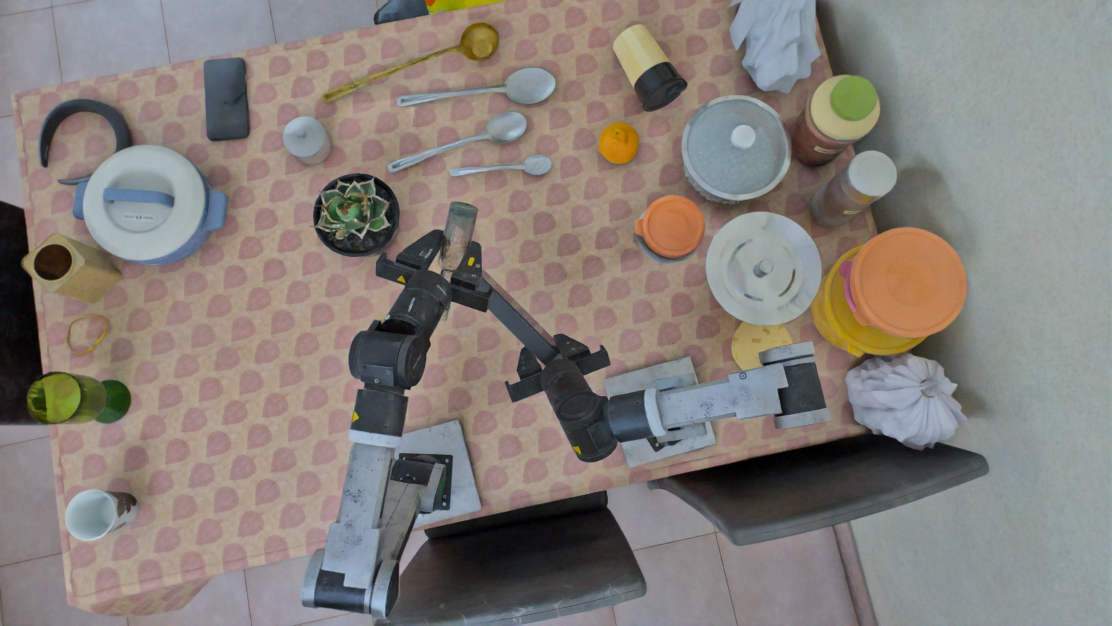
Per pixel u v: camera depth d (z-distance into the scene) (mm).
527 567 1181
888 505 1069
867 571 1827
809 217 1314
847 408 1264
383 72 1327
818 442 1259
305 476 1246
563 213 1314
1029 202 1007
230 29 2169
